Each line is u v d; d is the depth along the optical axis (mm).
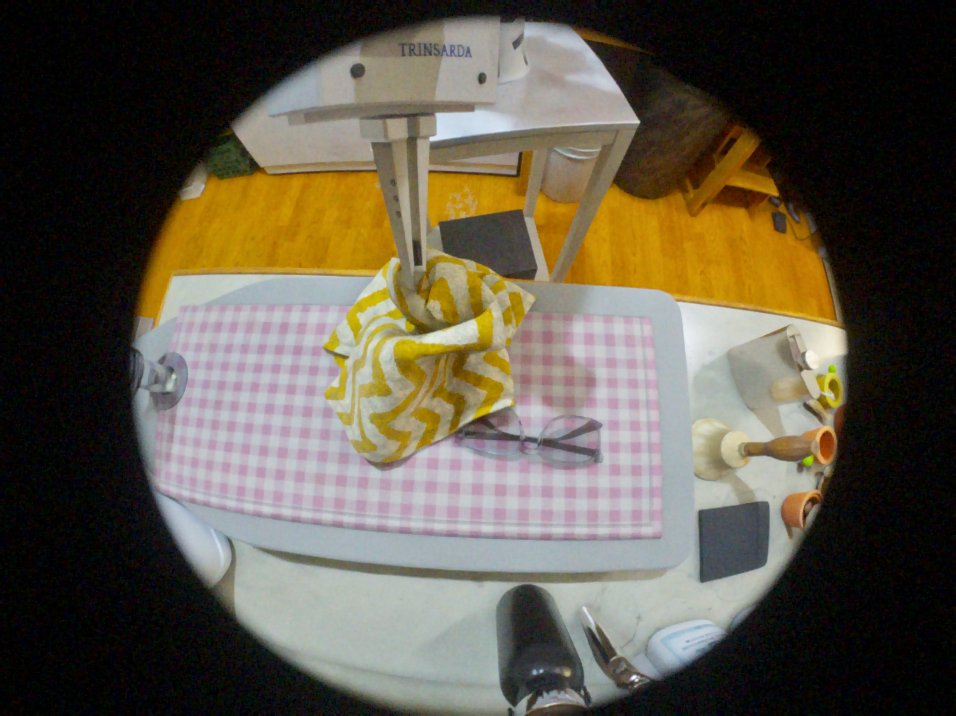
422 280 206
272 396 308
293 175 1549
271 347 319
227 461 292
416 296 216
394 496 288
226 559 328
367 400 237
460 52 134
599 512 286
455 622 339
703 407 395
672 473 296
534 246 1206
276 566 348
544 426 304
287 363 315
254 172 1562
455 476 293
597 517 285
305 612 337
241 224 1483
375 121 137
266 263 1430
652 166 1306
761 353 349
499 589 348
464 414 283
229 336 321
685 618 337
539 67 499
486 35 140
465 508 286
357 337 282
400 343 202
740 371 388
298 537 280
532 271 1089
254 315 327
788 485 372
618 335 324
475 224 1110
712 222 1502
